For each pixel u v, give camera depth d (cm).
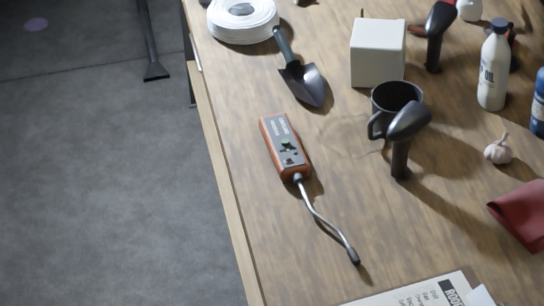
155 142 361.8
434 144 220.0
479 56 242.4
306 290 191.5
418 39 248.3
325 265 195.9
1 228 333.4
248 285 285.2
